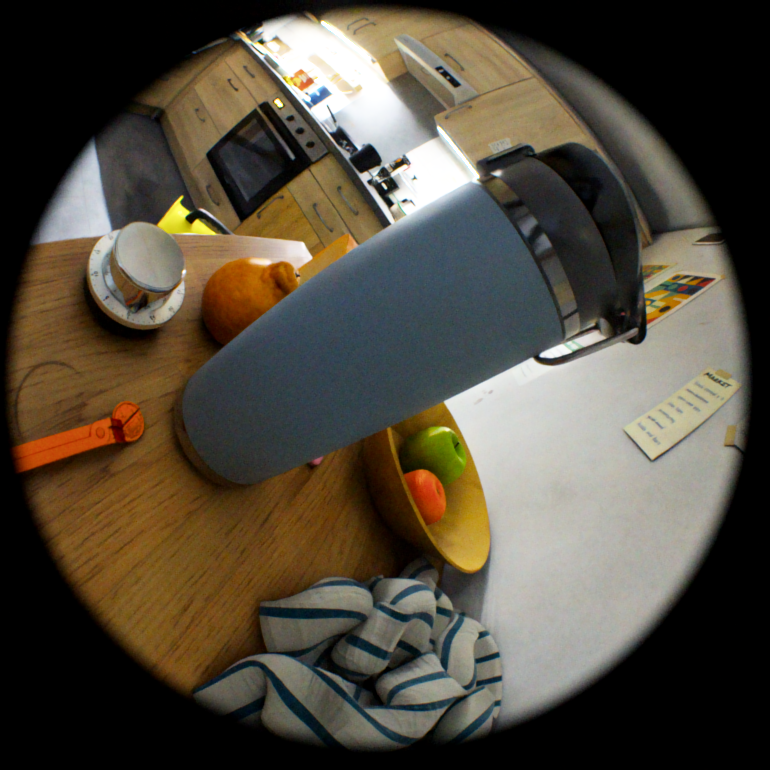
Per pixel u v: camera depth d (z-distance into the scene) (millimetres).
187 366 208
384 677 149
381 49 1280
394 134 1754
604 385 552
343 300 125
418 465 383
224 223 1611
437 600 236
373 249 125
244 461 162
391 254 119
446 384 131
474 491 450
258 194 1495
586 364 682
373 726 92
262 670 112
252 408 145
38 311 108
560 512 358
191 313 230
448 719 129
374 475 313
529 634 222
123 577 103
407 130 1725
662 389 405
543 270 99
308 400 136
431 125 1677
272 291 221
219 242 296
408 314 116
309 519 244
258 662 115
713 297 462
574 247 94
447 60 1230
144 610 101
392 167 1391
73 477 105
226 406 150
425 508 320
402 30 1188
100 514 110
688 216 989
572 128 1201
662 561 186
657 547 205
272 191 1474
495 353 120
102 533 106
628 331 102
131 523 124
